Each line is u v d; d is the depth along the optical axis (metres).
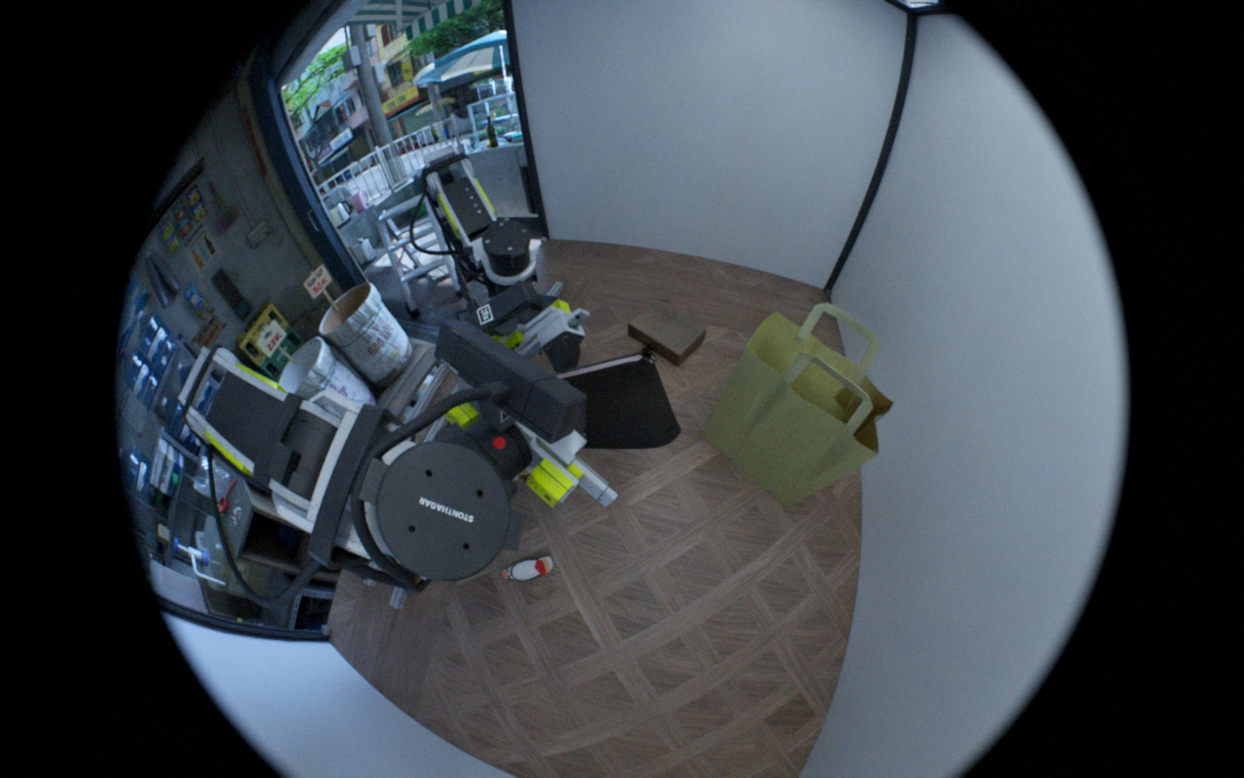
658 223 0.848
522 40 0.394
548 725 0.291
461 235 0.398
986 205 0.153
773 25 0.255
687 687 0.330
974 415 0.227
